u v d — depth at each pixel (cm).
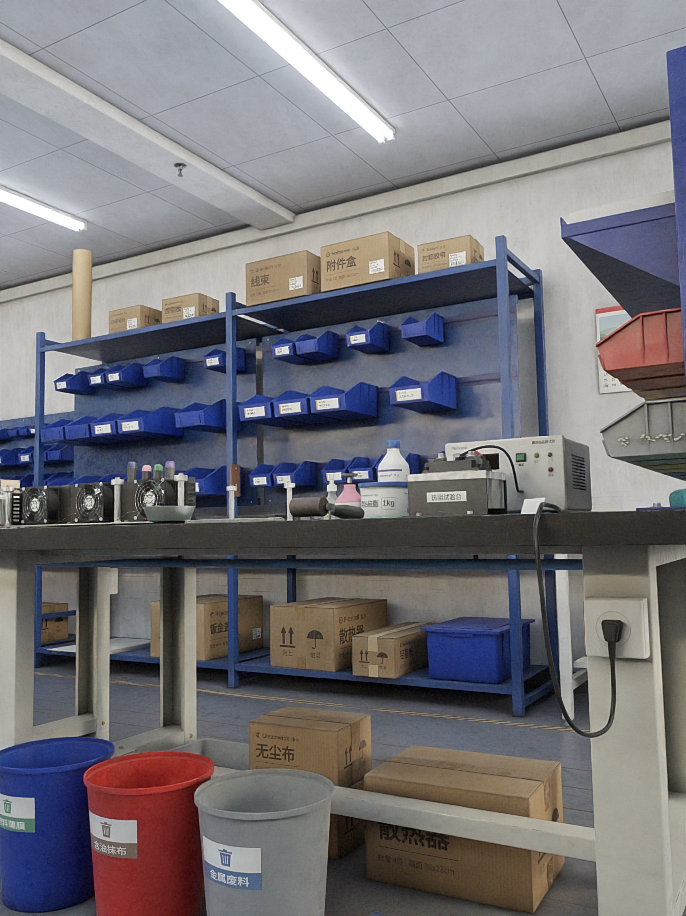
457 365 385.0
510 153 409.0
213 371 460.7
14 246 526.0
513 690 333.4
